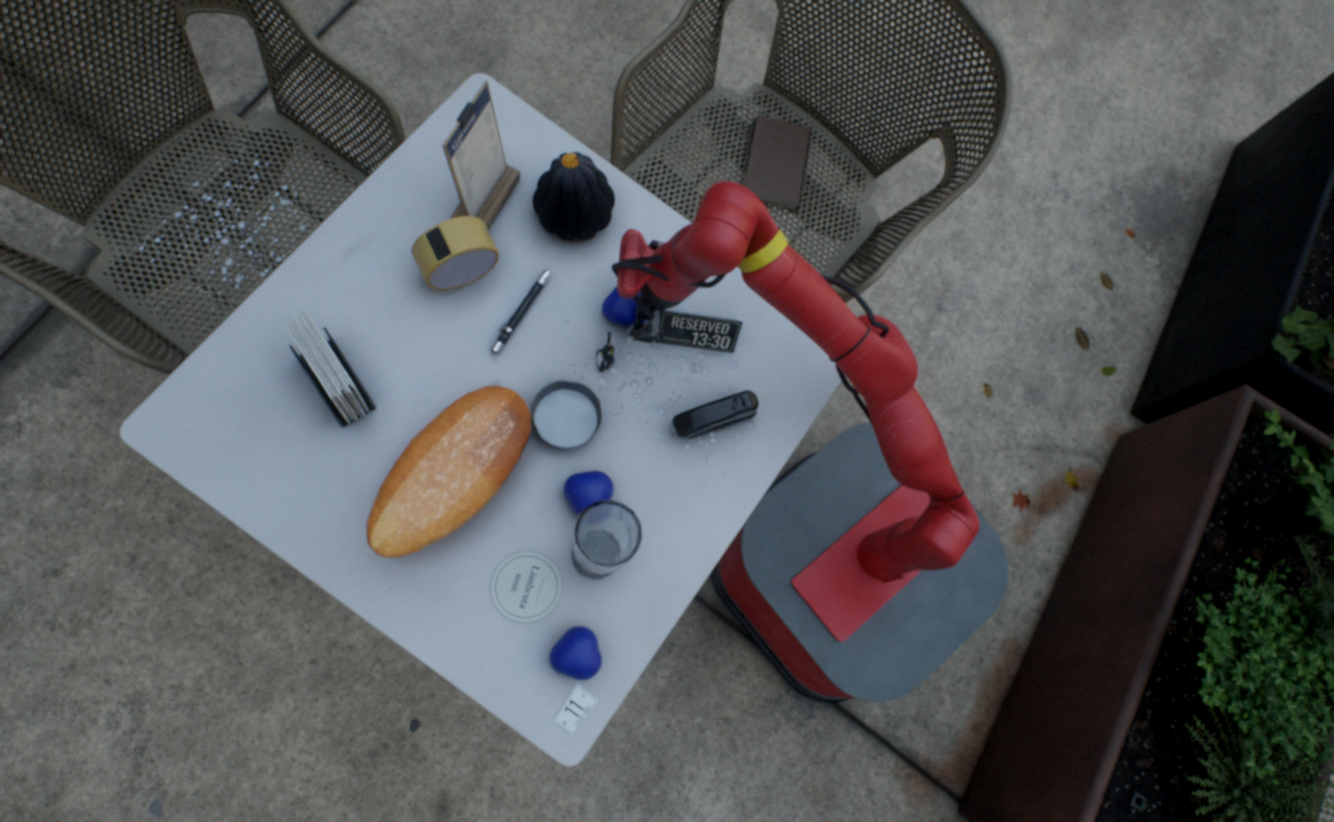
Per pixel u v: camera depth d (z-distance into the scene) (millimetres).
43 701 1736
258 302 1274
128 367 1927
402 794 1806
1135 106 2622
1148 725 1687
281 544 1195
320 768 1792
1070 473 2266
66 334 1922
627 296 1181
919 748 2017
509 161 1402
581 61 2328
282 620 1851
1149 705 1697
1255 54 2763
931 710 2045
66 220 1985
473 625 1212
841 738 1992
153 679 1780
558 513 1272
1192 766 1681
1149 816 1639
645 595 1264
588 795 1868
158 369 1354
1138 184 2549
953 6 1581
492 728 1868
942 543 1472
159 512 1862
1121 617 1813
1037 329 2362
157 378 1932
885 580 1764
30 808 1687
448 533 1169
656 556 1281
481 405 1212
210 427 1218
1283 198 2208
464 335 1316
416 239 1248
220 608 1836
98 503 1846
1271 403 1878
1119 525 2029
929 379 2266
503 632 1216
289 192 1635
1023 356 2333
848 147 1864
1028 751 1843
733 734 1952
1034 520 2215
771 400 1376
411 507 1141
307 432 1239
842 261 1795
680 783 1906
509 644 1214
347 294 1300
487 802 1830
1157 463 2032
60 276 1427
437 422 1192
